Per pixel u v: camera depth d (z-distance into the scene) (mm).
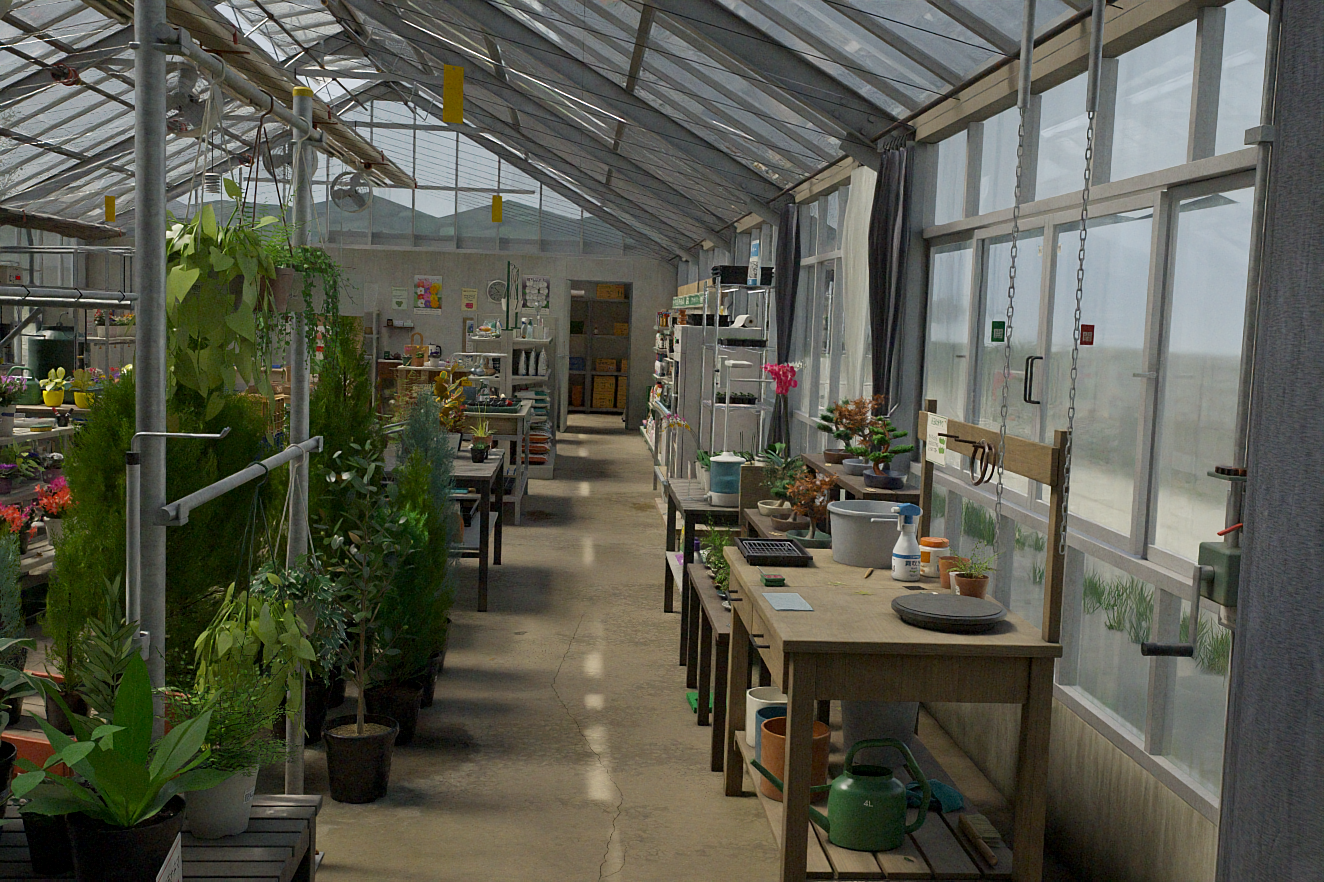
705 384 9140
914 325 5460
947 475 5063
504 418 9248
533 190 17177
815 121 6578
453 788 4125
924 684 3017
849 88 5370
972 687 3026
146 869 1708
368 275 17092
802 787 3008
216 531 4742
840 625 3113
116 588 2043
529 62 9959
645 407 17233
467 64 11108
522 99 11166
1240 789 2349
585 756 4466
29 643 2022
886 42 4806
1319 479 2153
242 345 2532
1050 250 3969
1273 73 2466
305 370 3396
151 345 2190
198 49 2268
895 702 3795
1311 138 2177
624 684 5357
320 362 13398
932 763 3884
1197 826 2943
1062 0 3642
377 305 17136
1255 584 2312
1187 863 2985
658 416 11364
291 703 2823
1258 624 2295
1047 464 3000
